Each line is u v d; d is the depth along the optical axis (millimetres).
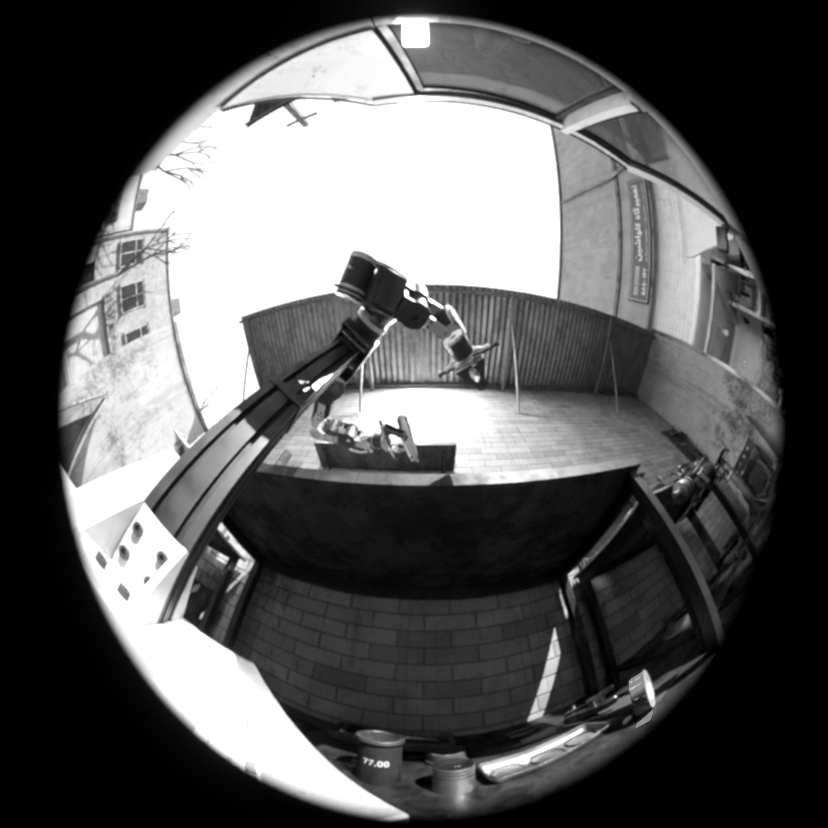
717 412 838
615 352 2254
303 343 2381
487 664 482
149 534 50
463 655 526
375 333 564
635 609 434
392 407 2199
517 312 2160
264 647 433
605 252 2649
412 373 2601
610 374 2453
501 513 477
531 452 1542
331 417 2042
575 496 459
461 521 491
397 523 499
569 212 3302
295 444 1656
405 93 260
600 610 485
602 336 2173
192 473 113
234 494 163
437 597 696
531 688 354
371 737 136
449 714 325
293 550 643
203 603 405
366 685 417
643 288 1955
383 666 491
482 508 466
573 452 1503
